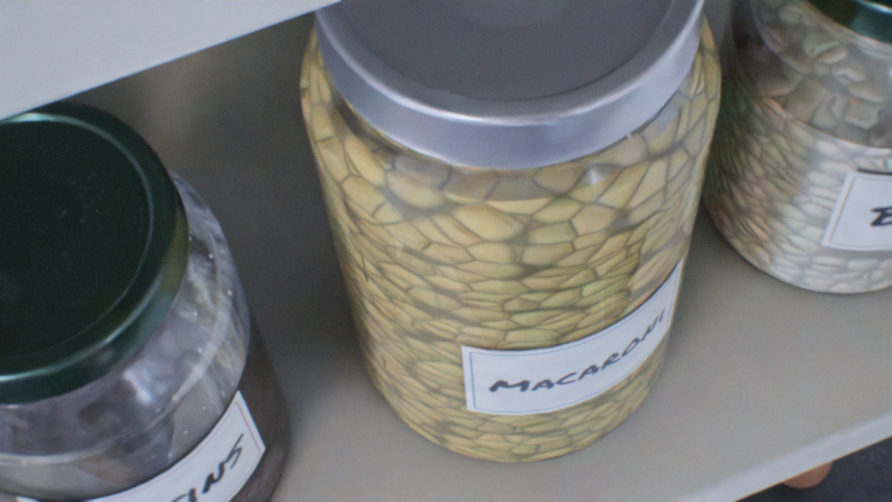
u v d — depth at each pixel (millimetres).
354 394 481
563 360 392
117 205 349
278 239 510
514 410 419
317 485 467
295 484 467
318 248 507
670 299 410
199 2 174
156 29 175
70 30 170
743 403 473
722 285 494
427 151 318
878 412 470
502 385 403
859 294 490
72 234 346
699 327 487
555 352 386
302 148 527
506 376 398
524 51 311
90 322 335
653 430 470
